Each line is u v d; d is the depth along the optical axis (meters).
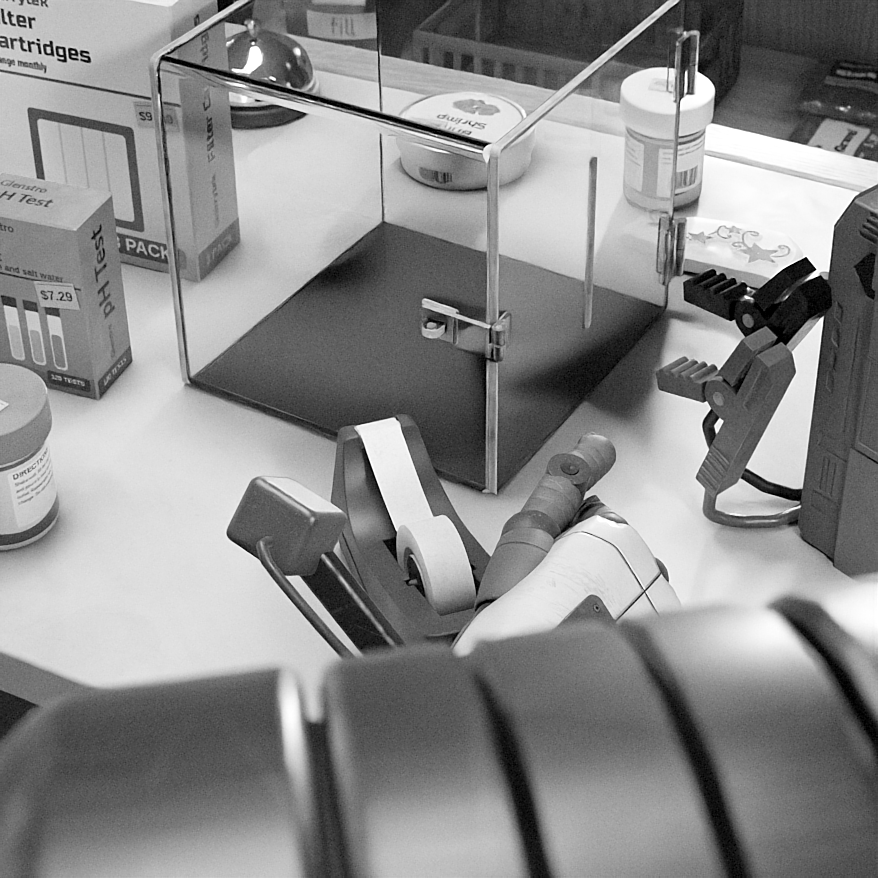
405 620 0.807
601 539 0.671
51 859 0.126
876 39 2.849
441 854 0.125
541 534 0.679
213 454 0.983
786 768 0.129
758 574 0.903
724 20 2.679
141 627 0.879
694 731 0.135
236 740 0.138
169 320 1.082
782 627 0.149
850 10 2.841
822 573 0.903
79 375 1.015
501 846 0.126
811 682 0.138
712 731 0.134
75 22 1.040
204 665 0.859
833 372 0.853
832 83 2.723
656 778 0.129
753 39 2.948
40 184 0.992
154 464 0.977
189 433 0.997
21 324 1.009
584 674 0.143
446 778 0.132
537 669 0.145
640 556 0.678
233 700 0.146
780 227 1.156
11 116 1.101
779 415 1.004
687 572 0.905
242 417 1.008
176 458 0.981
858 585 0.160
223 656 0.864
